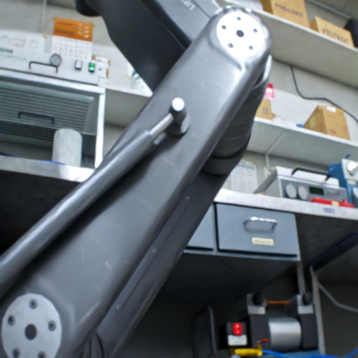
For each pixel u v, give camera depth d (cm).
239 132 67.9
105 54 228.8
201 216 75.8
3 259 40.9
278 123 221.0
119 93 194.1
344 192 184.4
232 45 57.4
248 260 142.9
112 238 45.9
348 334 217.9
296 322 161.8
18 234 159.3
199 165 50.9
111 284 44.0
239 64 56.3
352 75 290.1
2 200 135.2
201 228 136.4
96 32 232.4
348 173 195.6
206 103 53.5
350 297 227.8
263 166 239.0
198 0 65.9
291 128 223.3
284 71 277.0
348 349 214.3
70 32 225.9
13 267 41.0
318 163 254.4
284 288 214.3
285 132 224.7
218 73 55.5
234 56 56.7
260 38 58.4
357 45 288.0
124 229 46.4
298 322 163.2
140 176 49.0
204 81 54.8
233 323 149.3
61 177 125.2
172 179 49.2
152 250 72.2
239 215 143.5
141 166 49.5
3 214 144.1
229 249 137.4
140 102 200.3
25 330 41.2
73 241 45.5
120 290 45.4
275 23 250.5
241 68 56.1
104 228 46.3
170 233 73.8
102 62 198.0
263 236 143.8
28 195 132.9
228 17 59.5
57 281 43.6
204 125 52.2
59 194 133.2
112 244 45.7
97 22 235.4
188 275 153.2
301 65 281.7
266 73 60.6
